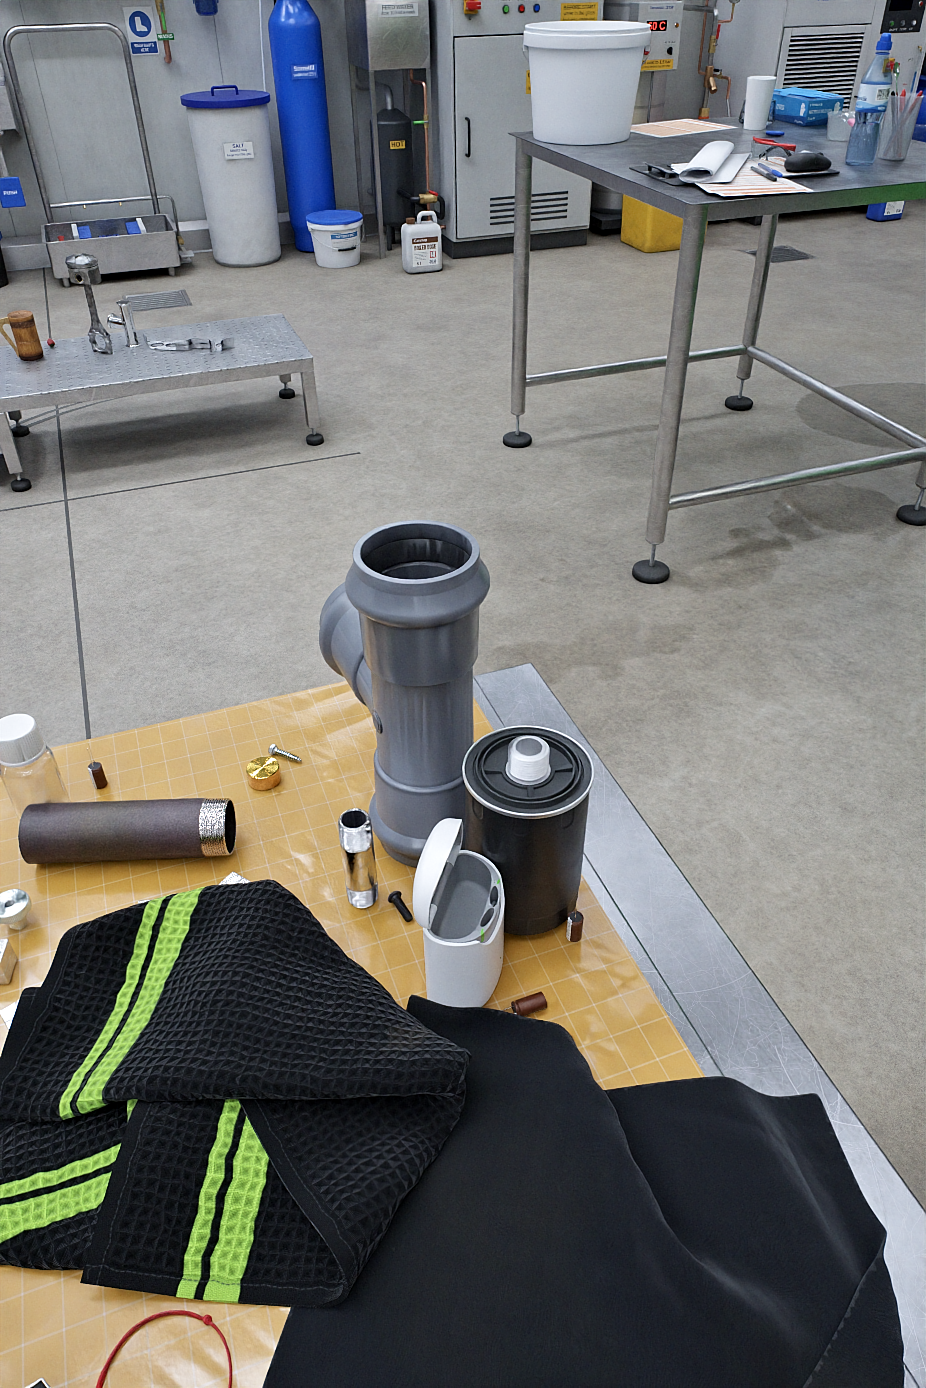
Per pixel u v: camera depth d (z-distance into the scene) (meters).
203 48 4.881
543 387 3.715
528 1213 0.491
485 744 0.596
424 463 3.189
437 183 5.163
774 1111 0.554
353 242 5.036
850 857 1.815
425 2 4.606
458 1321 0.453
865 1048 1.505
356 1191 0.480
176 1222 0.474
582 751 0.591
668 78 5.767
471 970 0.550
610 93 2.509
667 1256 0.454
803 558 2.683
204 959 0.575
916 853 1.822
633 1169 0.484
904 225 5.706
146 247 4.843
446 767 0.625
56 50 4.680
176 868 0.677
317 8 4.953
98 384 2.958
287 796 0.733
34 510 2.951
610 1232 0.477
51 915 0.645
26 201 4.992
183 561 2.701
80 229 4.921
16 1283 0.469
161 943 0.595
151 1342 0.449
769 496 2.980
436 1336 0.448
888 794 1.947
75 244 4.727
